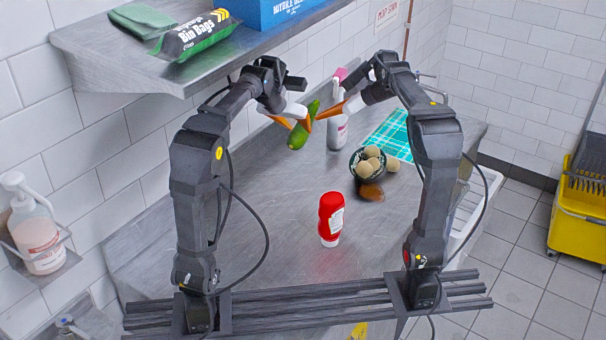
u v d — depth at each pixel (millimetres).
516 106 2831
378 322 1614
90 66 966
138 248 1348
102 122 1139
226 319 1178
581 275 2518
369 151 1611
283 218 1470
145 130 1253
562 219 2401
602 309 2367
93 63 955
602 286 2469
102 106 1124
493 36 2708
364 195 1552
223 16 915
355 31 1954
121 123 1184
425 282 1163
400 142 1759
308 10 1059
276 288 1255
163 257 1350
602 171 2450
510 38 2666
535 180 2989
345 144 1748
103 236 1265
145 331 1402
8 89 940
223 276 1306
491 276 2501
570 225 2403
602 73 2509
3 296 1090
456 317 2317
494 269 2535
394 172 1639
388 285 1262
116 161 1213
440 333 2252
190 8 1054
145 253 1359
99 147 1157
